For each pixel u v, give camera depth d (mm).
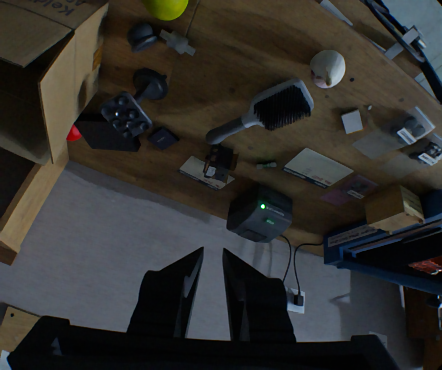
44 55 491
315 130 540
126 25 417
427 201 617
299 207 828
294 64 424
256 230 754
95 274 756
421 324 1140
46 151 454
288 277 1051
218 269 936
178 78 496
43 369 71
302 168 653
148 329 94
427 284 556
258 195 716
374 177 627
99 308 720
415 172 577
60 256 734
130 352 86
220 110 546
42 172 668
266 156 644
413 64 931
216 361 70
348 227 853
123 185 921
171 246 899
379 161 575
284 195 768
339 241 866
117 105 452
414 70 951
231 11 370
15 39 264
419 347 1211
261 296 110
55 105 353
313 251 1136
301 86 420
